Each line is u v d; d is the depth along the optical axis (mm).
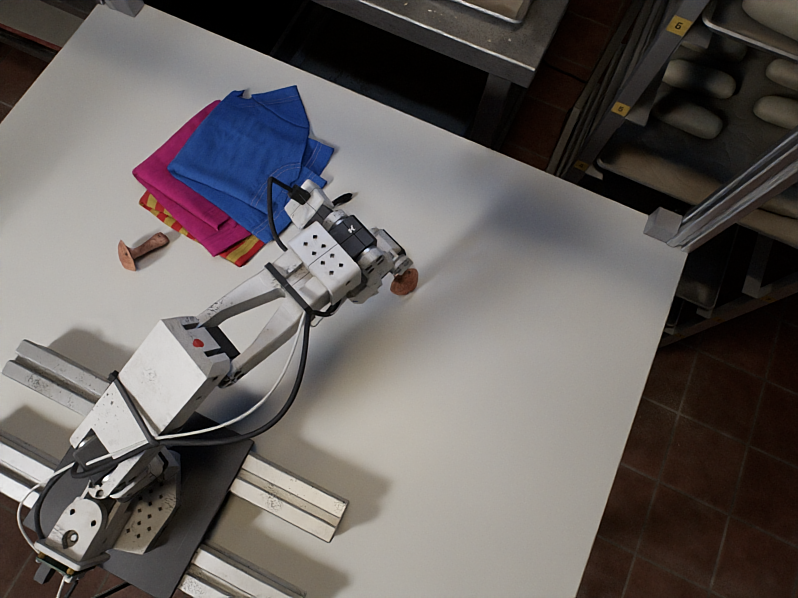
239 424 572
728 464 1448
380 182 661
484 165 672
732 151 928
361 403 582
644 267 637
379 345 601
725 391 1506
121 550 491
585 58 1831
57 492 504
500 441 574
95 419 379
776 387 1513
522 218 652
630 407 588
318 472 559
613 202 661
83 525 429
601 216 655
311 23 1224
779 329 1564
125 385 365
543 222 651
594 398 590
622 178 1251
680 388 1505
